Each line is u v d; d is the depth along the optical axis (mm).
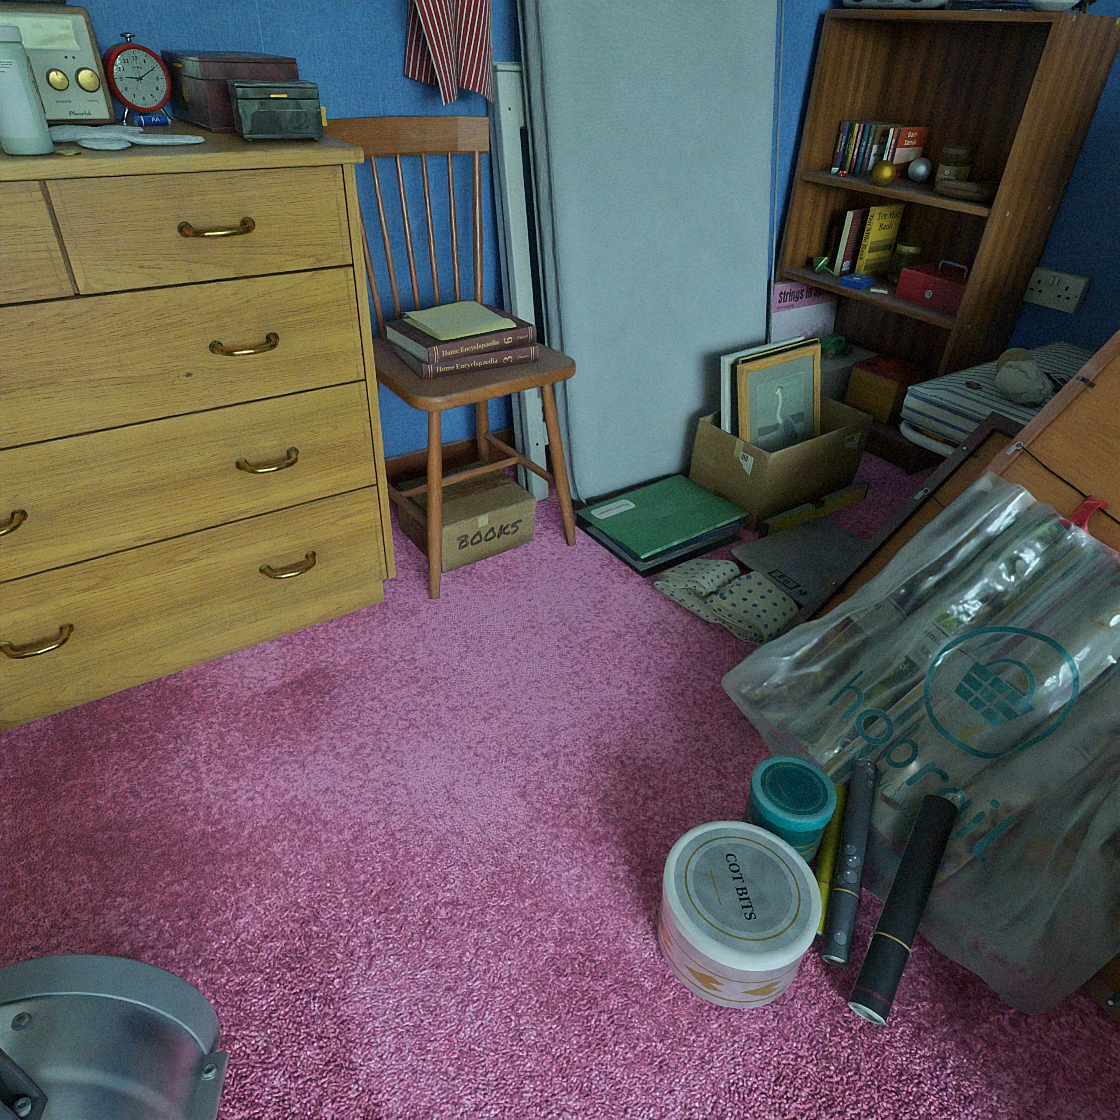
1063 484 1295
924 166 2092
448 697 1419
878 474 2210
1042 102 1701
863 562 1485
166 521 1260
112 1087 622
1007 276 1976
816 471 1950
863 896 1119
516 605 1648
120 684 1390
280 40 1408
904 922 1003
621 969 1020
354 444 1385
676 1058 933
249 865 1123
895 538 1476
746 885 993
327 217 1171
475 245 1695
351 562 1508
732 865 1017
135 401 1145
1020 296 2063
